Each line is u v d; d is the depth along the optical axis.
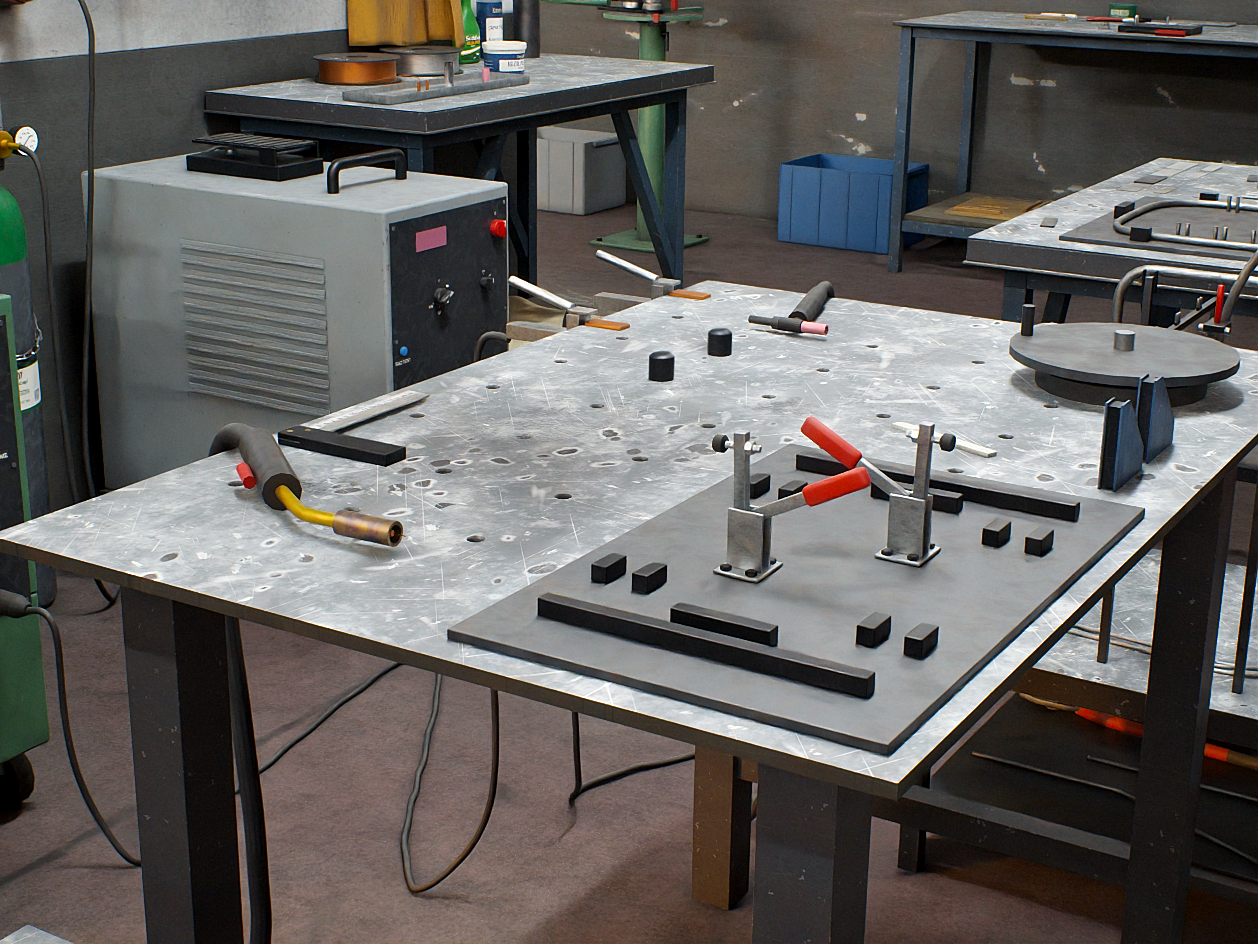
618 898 2.615
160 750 1.584
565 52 8.030
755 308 2.341
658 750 3.055
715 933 2.532
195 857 1.607
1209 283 2.901
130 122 3.900
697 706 1.226
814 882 1.264
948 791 2.676
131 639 1.567
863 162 7.369
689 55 7.722
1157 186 3.617
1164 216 3.254
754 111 7.633
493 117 3.961
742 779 2.554
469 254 3.490
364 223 3.284
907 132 6.575
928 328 2.251
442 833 2.784
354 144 4.528
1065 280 3.072
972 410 1.910
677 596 1.390
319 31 4.353
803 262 6.876
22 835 2.762
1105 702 2.474
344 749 3.044
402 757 3.019
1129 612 2.696
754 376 2.027
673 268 4.846
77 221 3.822
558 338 2.179
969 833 2.366
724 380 2.009
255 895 1.912
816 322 2.273
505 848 2.744
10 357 2.601
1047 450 1.781
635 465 1.719
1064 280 3.073
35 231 3.733
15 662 2.704
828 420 1.868
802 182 7.136
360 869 2.681
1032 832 2.320
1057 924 2.565
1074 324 2.101
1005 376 2.041
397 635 1.333
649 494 1.640
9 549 1.510
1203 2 6.606
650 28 6.914
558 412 1.883
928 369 2.065
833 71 7.407
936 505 1.585
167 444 3.689
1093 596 1.430
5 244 3.349
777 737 1.184
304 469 1.695
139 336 3.652
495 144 4.080
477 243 3.506
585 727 3.134
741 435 1.410
